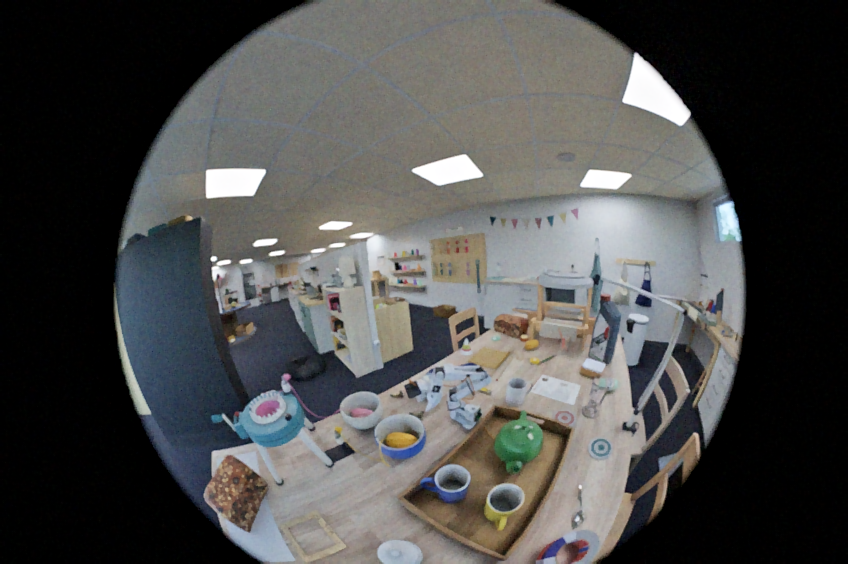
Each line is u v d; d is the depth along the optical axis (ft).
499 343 3.921
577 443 1.225
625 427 1.035
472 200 10.221
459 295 14.141
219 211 4.159
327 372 7.280
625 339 5.093
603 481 0.632
